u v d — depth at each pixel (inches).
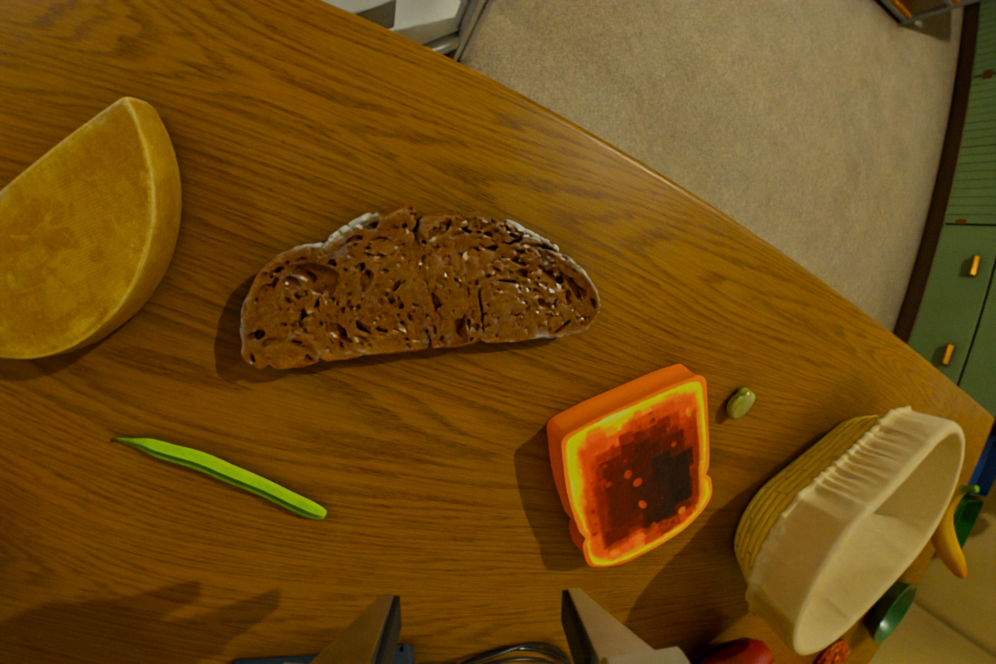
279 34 6.32
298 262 6.61
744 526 12.00
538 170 8.21
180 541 7.34
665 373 9.89
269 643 8.35
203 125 6.25
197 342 6.87
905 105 54.99
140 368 6.61
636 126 40.60
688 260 9.77
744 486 12.22
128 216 5.26
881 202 56.26
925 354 55.87
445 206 7.80
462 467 8.96
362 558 8.65
